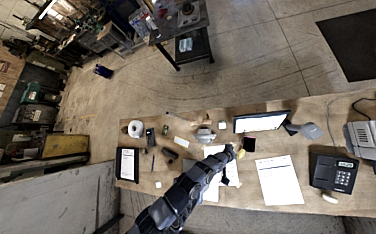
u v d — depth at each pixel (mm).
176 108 2009
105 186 1765
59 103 4046
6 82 3010
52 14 2536
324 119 572
